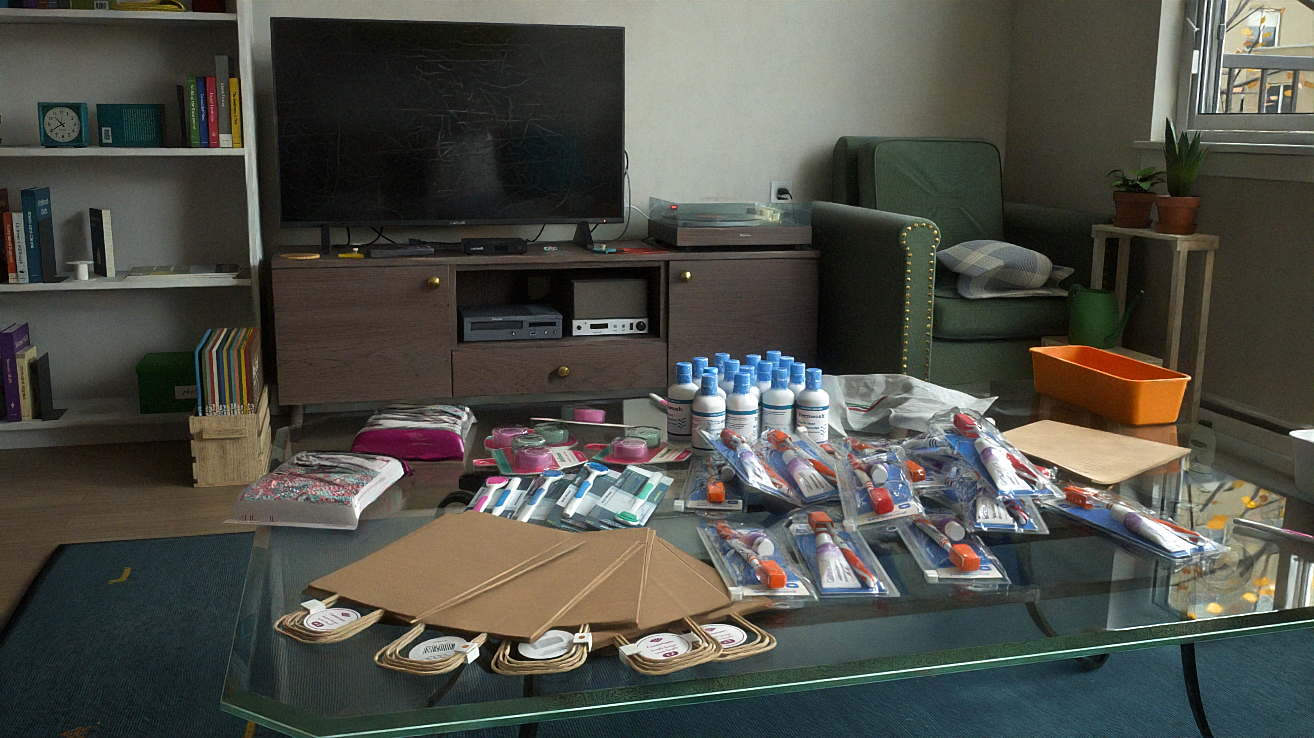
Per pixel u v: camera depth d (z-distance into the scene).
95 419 3.093
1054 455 1.537
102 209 3.123
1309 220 2.698
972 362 3.222
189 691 1.777
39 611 2.045
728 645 0.964
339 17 3.338
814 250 3.397
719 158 3.701
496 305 3.448
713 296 3.339
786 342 3.422
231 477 2.809
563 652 0.934
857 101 3.781
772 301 3.387
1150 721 1.716
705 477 1.429
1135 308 3.321
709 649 0.933
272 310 3.444
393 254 3.128
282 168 3.186
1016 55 3.854
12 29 3.101
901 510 1.181
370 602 1.023
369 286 3.092
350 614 1.015
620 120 3.395
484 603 1.016
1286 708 1.755
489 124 3.303
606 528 1.218
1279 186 2.782
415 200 3.291
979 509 1.212
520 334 3.274
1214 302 3.012
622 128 3.402
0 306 3.221
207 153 3.039
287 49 3.131
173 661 1.875
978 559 1.125
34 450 3.086
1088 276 3.281
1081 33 3.508
